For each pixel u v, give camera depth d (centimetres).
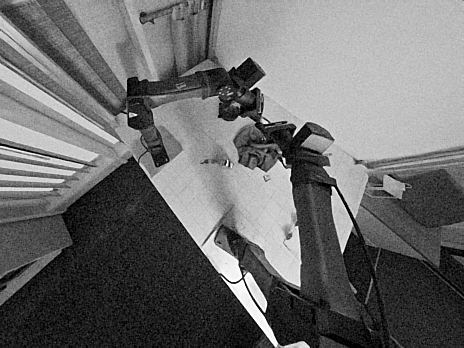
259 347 77.6
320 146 31.8
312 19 52.0
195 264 107.0
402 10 35.9
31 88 59.8
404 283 102.7
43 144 80.1
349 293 17.4
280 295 21.7
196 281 102.2
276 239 54.9
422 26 34.9
